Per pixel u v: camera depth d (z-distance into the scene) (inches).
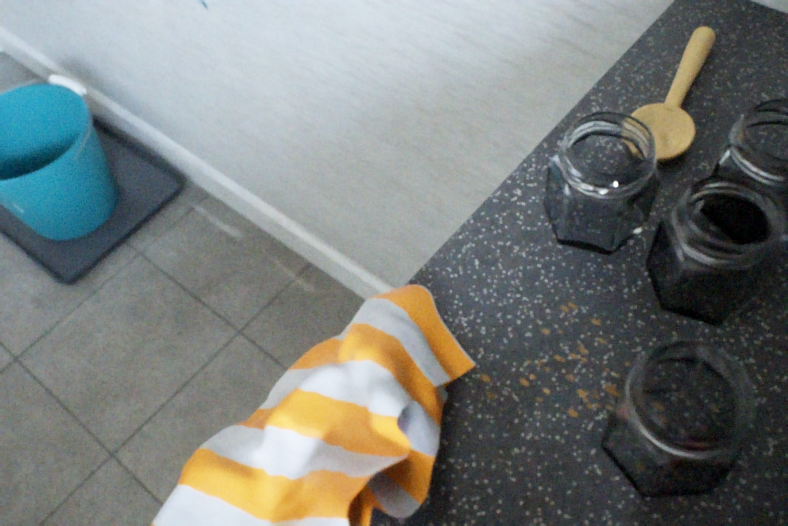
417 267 49.39
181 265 62.62
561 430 14.43
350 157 44.67
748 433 14.06
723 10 20.82
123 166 69.69
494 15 28.23
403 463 13.64
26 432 55.21
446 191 39.87
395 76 35.50
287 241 61.95
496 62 30.01
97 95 70.36
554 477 13.93
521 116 31.33
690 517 13.30
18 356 59.03
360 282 57.05
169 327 59.24
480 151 35.13
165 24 49.19
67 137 66.58
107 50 60.48
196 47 48.45
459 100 33.44
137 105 65.32
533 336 15.63
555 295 16.14
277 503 13.91
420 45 32.55
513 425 14.58
